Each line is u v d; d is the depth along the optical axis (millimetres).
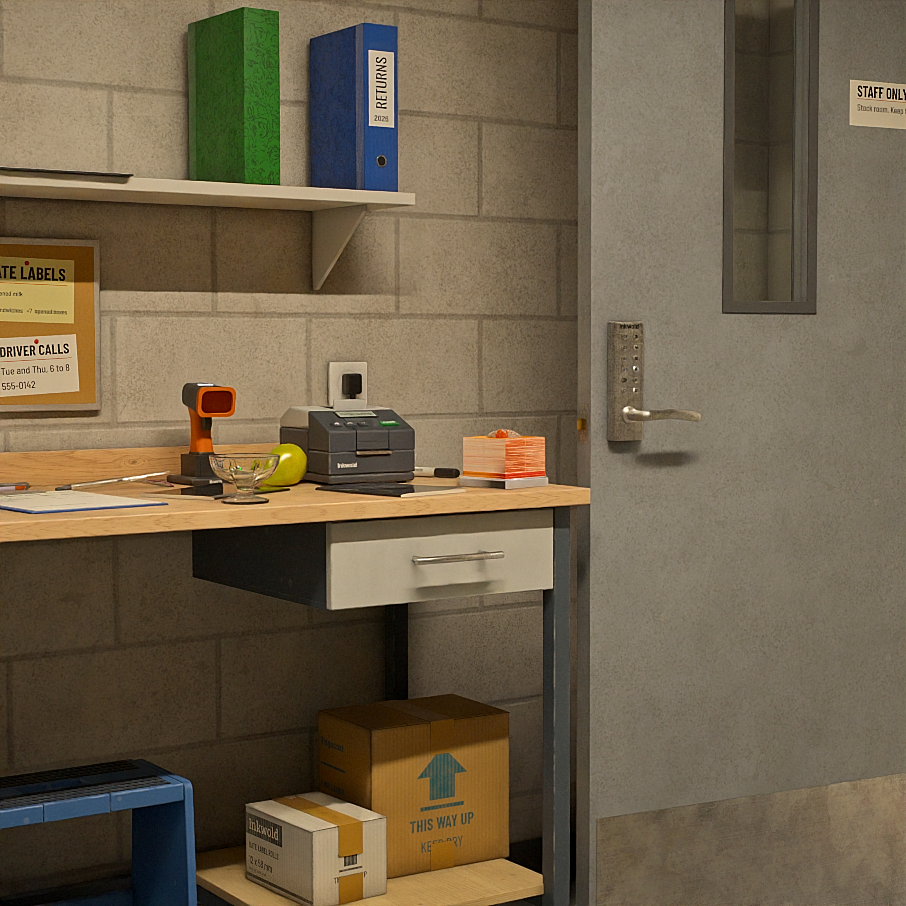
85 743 3152
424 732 3108
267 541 2935
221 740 3303
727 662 3250
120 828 3197
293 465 3018
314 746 3416
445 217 3526
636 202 3106
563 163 3683
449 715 3170
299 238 3344
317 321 3375
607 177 3076
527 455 3005
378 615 3483
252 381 3303
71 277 3076
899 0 3361
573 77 3687
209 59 3106
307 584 2825
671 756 3202
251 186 3034
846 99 3313
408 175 3473
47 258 3050
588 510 3100
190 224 3218
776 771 3317
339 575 2760
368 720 3127
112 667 3174
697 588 3210
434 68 3495
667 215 3138
